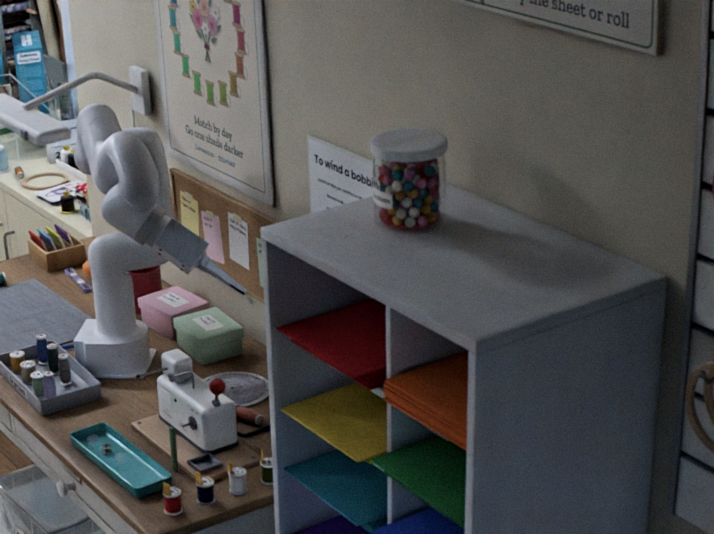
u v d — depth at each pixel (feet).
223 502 8.510
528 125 7.221
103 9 11.097
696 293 6.420
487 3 7.171
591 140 6.846
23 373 10.031
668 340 6.744
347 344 7.512
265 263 7.649
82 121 9.368
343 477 7.971
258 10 9.116
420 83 7.911
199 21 9.806
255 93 9.428
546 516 6.814
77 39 11.657
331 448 8.277
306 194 9.274
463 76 7.567
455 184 7.887
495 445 6.489
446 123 7.808
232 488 8.560
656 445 7.007
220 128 9.962
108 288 9.835
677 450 6.783
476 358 6.250
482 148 7.596
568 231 7.173
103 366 10.024
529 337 6.347
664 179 6.487
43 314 11.044
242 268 10.214
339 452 8.208
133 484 8.763
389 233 7.361
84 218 13.138
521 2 6.947
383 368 7.256
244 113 9.622
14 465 14.440
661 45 6.258
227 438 8.916
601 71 6.654
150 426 9.311
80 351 10.057
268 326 7.804
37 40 14.571
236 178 9.958
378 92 8.281
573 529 6.936
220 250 10.423
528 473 6.651
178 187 10.736
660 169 6.492
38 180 14.163
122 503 8.611
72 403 9.707
